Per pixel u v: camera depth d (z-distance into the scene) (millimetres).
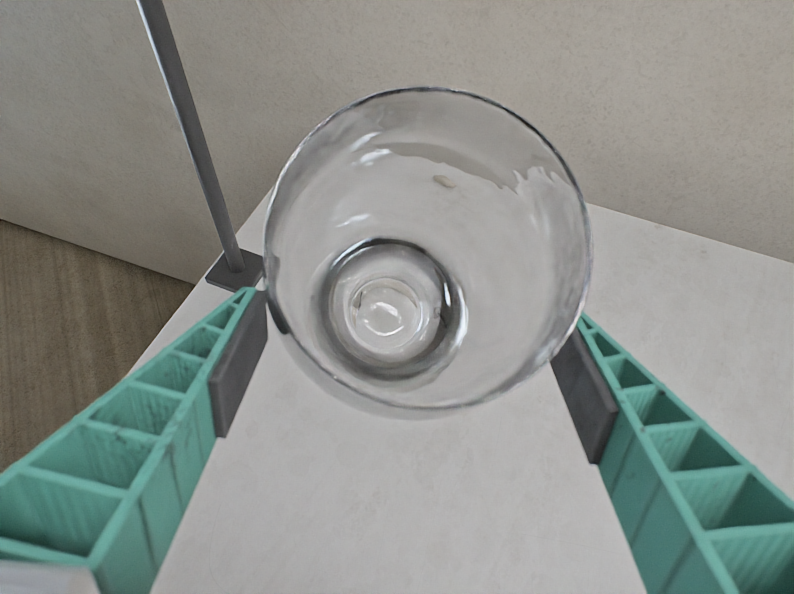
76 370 1483
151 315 1597
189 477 81
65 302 1612
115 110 1124
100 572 56
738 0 593
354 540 487
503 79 764
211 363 89
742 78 654
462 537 492
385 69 819
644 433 80
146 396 82
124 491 64
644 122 741
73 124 1216
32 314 1583
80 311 1596
